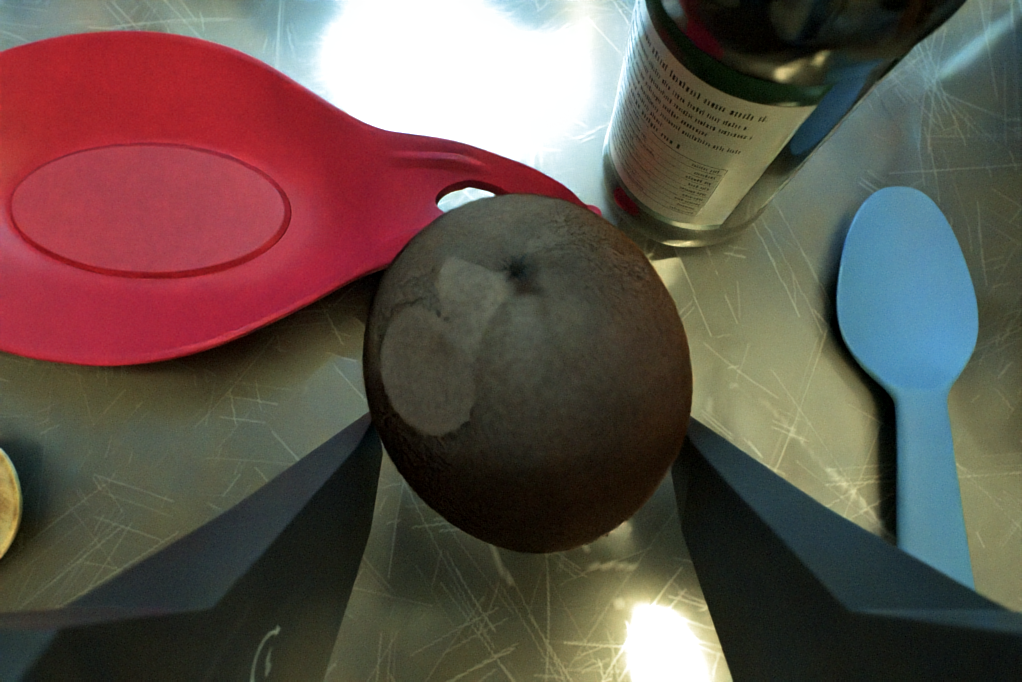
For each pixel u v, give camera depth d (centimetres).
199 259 18.5
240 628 7.6
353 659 17.0
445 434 9.1
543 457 8.8
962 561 15.7
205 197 18.8
